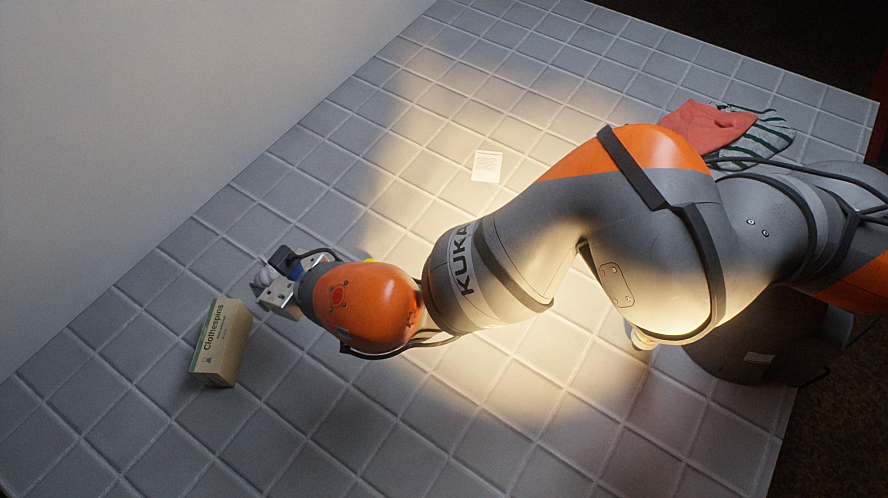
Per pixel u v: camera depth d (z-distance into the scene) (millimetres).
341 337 694
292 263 782
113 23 868
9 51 761
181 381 1000
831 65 2560
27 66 790
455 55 1535
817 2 2856
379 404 971
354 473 905
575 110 1400
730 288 480
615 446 925
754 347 911
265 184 1270
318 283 736
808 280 629
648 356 1016
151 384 997
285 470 909
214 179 1227
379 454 922
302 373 1006
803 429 1606
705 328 479
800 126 1357
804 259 576
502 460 914
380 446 930
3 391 992
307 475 904
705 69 1487
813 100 1411
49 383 1000
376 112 1405
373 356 708
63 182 922
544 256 558
